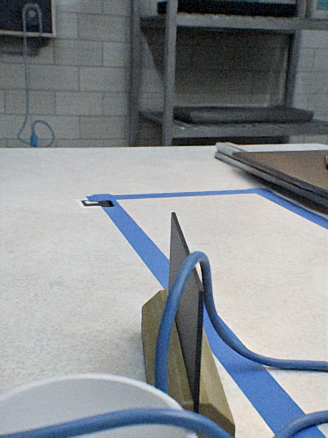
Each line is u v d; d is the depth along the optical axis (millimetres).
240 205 848
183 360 352
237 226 745
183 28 2558
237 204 853
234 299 526
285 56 2770
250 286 557
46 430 229
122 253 631
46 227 711
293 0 2707
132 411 237
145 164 1119
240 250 656
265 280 573
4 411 265
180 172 1059
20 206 797
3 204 803
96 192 890
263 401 376
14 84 2432
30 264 590
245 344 447
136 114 2588
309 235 720
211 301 383
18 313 484
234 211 815
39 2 2288
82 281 553
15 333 451
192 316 318
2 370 401
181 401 313
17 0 2263
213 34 2633
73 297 517
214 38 2640
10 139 2485
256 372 409
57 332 454
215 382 346
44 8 2299
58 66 2465
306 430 351
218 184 976
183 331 357
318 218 795
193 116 2249
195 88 2675
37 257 610
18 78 2431
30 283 544
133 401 278
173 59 2096
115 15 2482
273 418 360
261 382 397
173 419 240
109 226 724
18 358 416
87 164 1096
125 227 722
